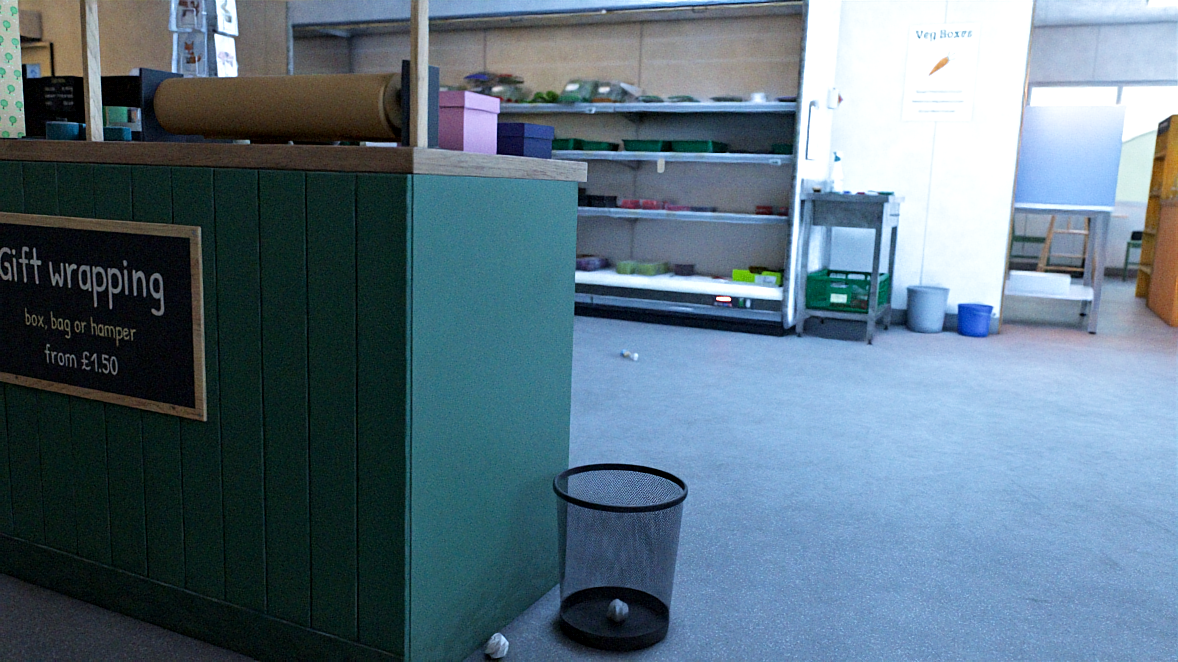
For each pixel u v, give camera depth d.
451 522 1.548
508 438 1.698
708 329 5.621
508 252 1.630
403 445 1.414
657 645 1.712
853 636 1.775
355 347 1.432
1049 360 4.964
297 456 1.513
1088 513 2.531
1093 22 10.591
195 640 1.669
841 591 1.975
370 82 1.399
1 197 1.764
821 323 6.058
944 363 4.757
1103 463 3.026
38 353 1.763
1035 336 5.833
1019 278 6.470
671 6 5.437
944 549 2.233
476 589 1.647
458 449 1.545
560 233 1.806
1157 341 5.811
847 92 6.077
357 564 1.491
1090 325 6.009
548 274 1.777
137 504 1.705
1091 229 6.897
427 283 1.416
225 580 1.632
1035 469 2.930
